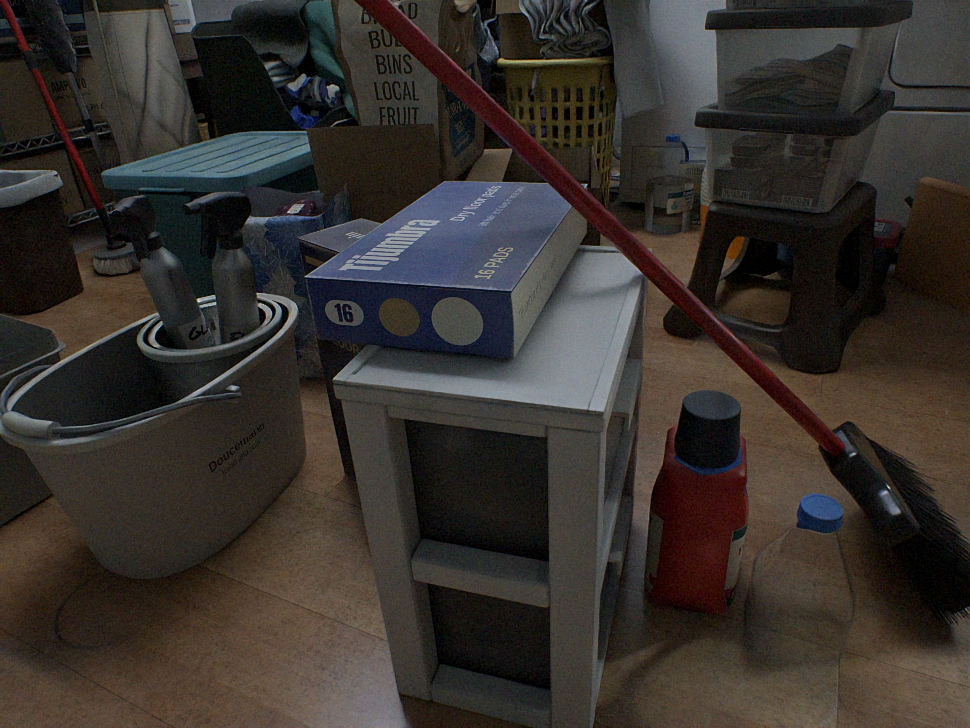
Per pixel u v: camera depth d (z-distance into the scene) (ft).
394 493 1.940
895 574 2.798
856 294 4.851
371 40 3.946
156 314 3.554
